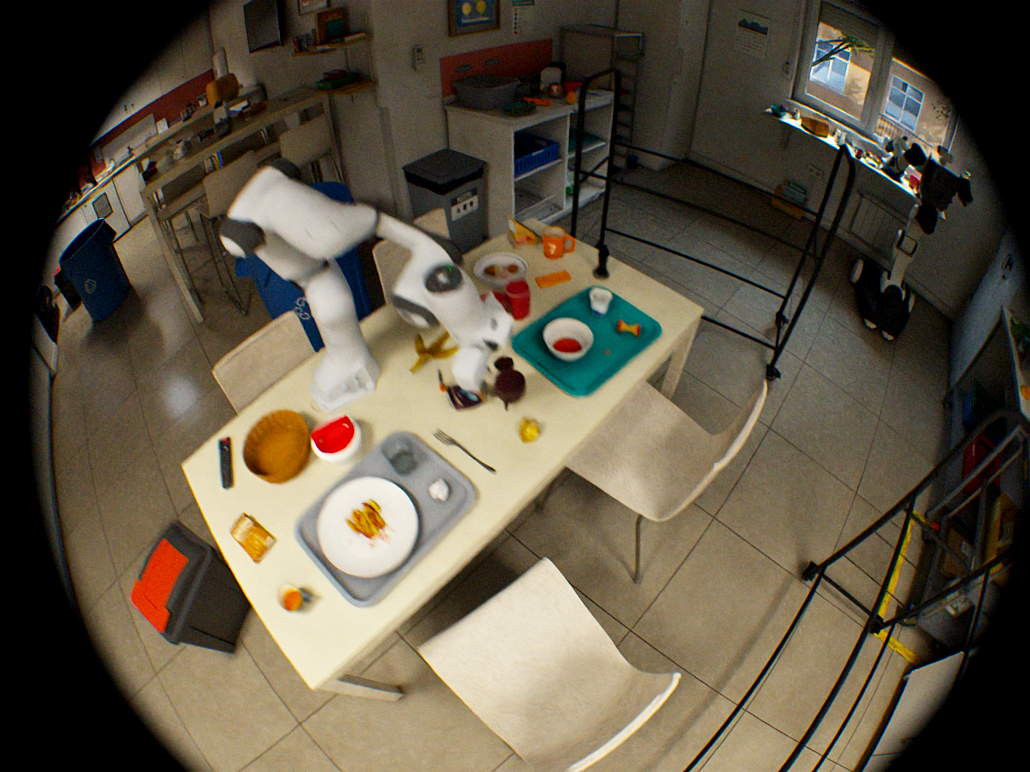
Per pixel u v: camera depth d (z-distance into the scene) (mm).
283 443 1177
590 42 2524
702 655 1490
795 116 2814
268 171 725
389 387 1302
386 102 2140
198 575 1178
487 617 1202
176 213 2216
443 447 1187
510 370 1244
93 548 1520
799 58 2591
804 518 1822
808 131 2681
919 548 1655
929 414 2176
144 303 2771
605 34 2395
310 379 1318
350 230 762
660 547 1775
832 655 1414
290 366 1523
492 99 2282
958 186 1649
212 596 1272
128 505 1726
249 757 1105
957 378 2177
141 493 1783
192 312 2650
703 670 1452
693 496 1232
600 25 2661
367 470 1132
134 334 2545
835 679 1342
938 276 2726
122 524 1652
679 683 1428
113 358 2397
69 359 2412
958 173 2038
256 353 1383
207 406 2152
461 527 1057
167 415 2103
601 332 1436
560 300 1529
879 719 1163
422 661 1481
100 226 2290
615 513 1869
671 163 3886
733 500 1894
